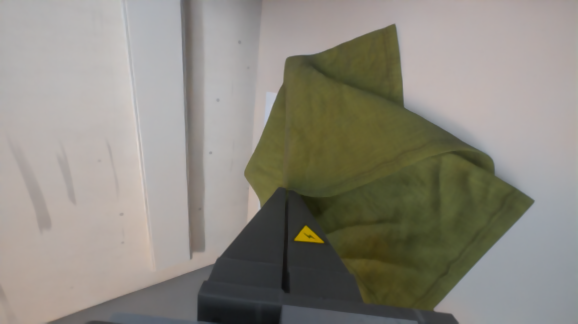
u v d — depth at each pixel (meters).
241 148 0.370
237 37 0.306
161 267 0.340
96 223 0.287
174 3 0.240
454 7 0.119
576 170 0.092
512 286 0.111
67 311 0.304
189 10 0.265
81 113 0.242
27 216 0.246
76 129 0.245
